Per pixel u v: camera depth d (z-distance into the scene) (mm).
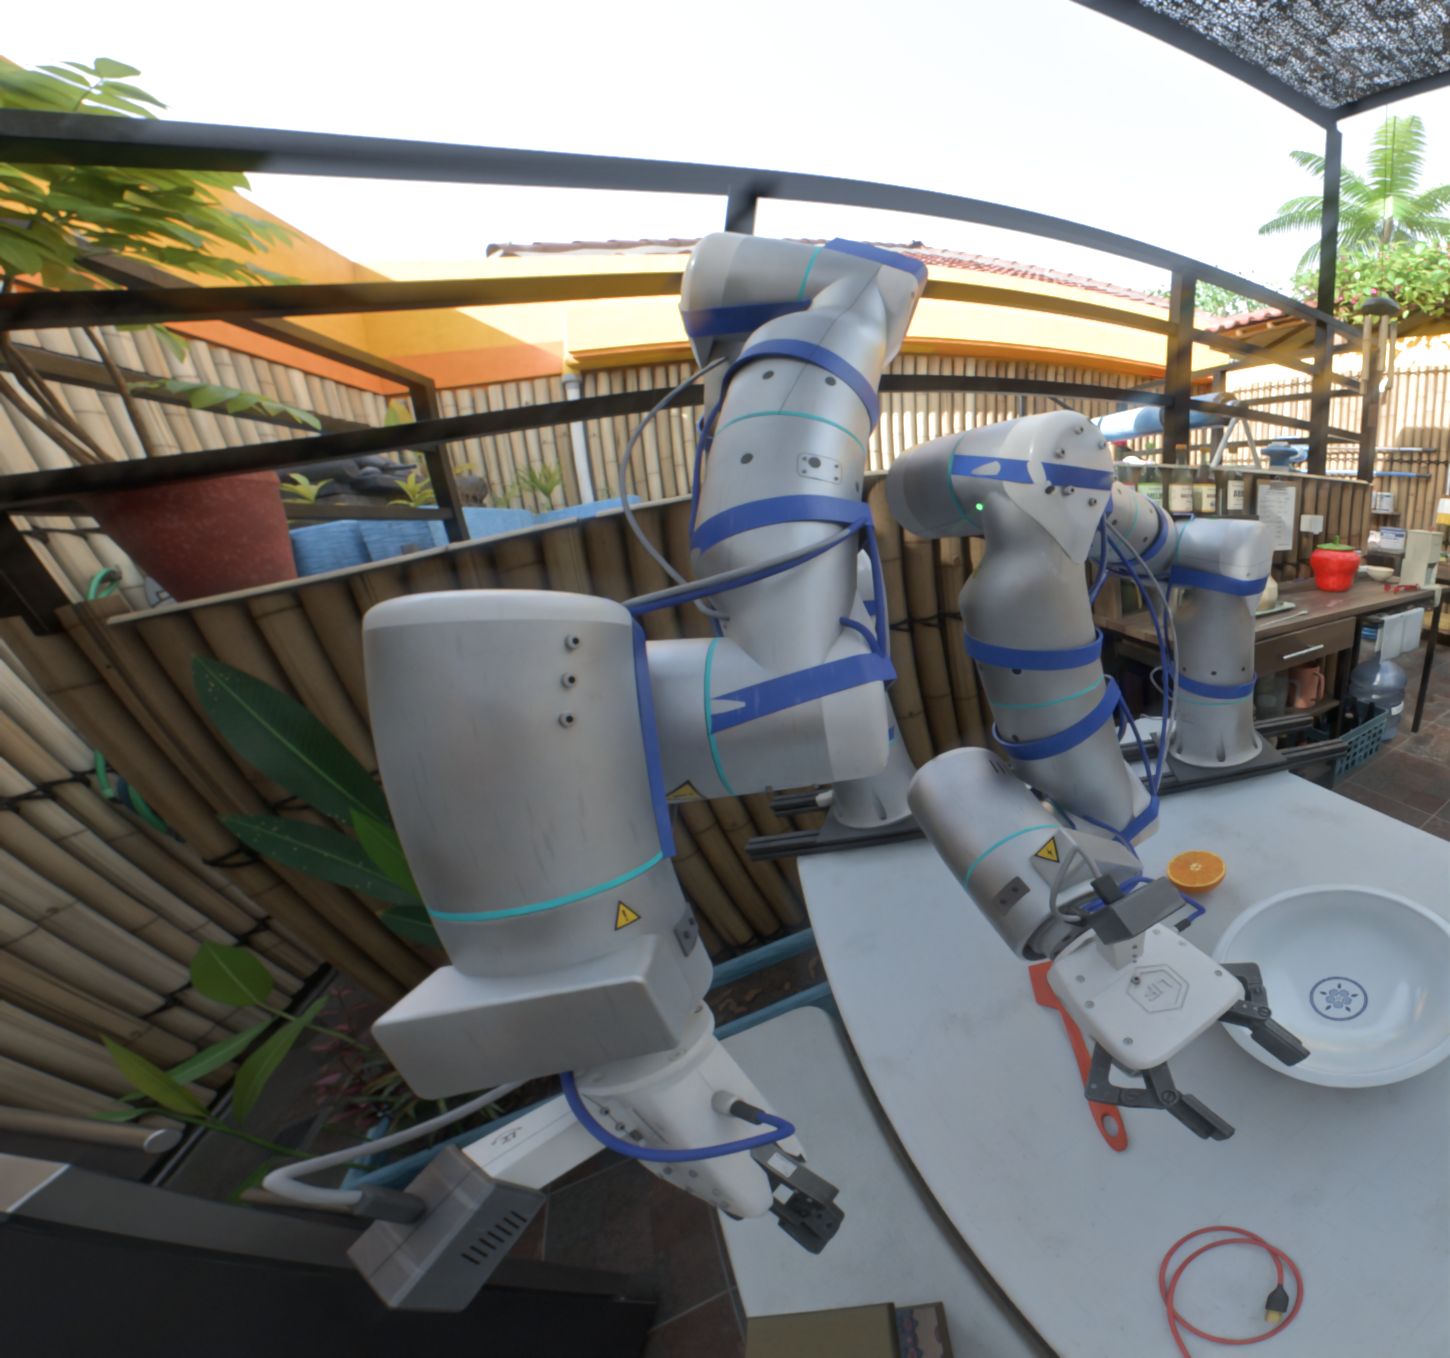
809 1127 360
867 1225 267
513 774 61
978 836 327
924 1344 148
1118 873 358
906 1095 287
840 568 227
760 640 186
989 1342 181
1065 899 304
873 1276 211
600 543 480
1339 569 1819
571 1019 55
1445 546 3889
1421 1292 172
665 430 1676
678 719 149
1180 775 783
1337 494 2157
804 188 438
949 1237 293
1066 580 356
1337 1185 263
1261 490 1783
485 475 874
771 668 188
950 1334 177
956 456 301
